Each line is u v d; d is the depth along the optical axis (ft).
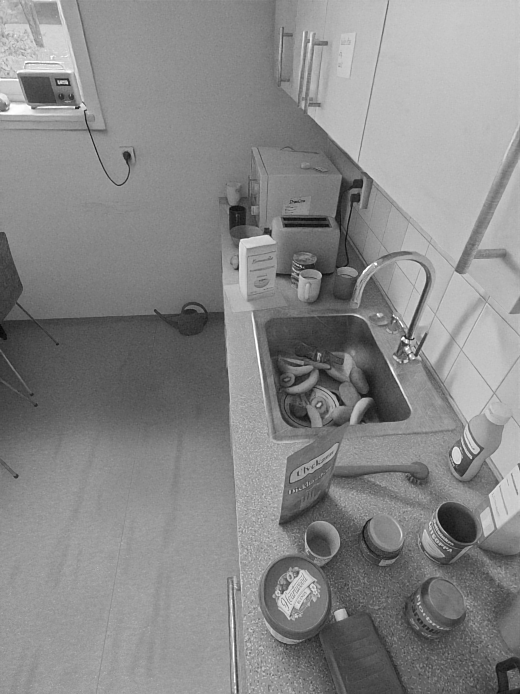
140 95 5.877
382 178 2.112
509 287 1.220
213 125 6.256
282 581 1.903
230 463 6.108
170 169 6.648
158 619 4.514
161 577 4.851
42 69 5.944
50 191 6.692
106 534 5.231
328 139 6.513
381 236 4.583
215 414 6.848
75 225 7.146
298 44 3.944
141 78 5.734
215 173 6.771
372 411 3.821
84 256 7.587
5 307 6.342
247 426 3.056
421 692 1.873
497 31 1.218
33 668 4.150
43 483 5.768
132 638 4.371
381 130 2.094
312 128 6.438
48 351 7.991
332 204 5.505
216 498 5.661
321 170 5.292
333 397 3.972
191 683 4.091
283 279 4.779
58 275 7.812
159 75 5.732
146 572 4.889
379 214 4.609
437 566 2.308
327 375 4.292
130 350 8.081
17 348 8.036
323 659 1.959
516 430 2.588
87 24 5.262
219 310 8.842
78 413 6.785
